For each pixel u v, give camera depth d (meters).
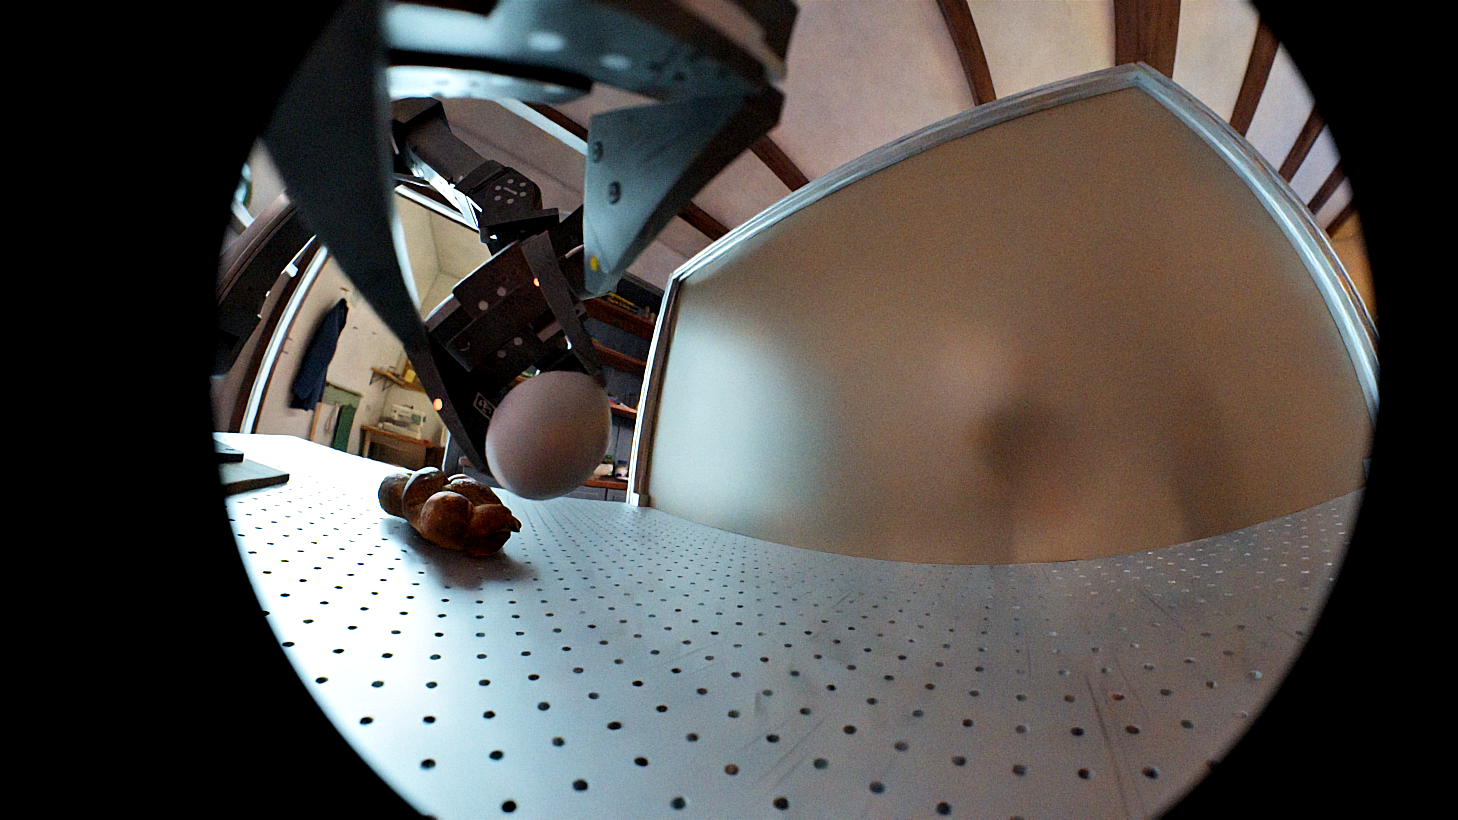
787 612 0.214
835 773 0.053
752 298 0.762
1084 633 0.104
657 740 0.062
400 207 0.981
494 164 0.176
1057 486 0.272
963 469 0.355
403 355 1.725
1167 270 0.225
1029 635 0.125
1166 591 0.096
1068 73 0.757
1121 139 0.279
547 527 0.345
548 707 0.061
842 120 1.310
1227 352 0.155
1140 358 0.240
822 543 0.440
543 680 0.074
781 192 1.809
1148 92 0.229
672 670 0.116
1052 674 0.080
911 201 0.546
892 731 0.074
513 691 0.058
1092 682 0.062
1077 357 0.298
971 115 0.461
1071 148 0.345
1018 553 0.273
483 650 0.072
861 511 0.422
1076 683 0.066
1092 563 0.202
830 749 0.067
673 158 0.068
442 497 0.157
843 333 0.551
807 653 0.148
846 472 0.460
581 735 0.052
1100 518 0.225
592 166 0.083
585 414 0.121
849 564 0.362
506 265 0.125
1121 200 0.280
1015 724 0.058
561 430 0.109
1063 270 0.332
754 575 0.310
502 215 0.171
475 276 0.113
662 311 1.020
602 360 1.629
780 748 0.067
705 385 0.769
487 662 0.066
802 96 1.191
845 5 0.747
